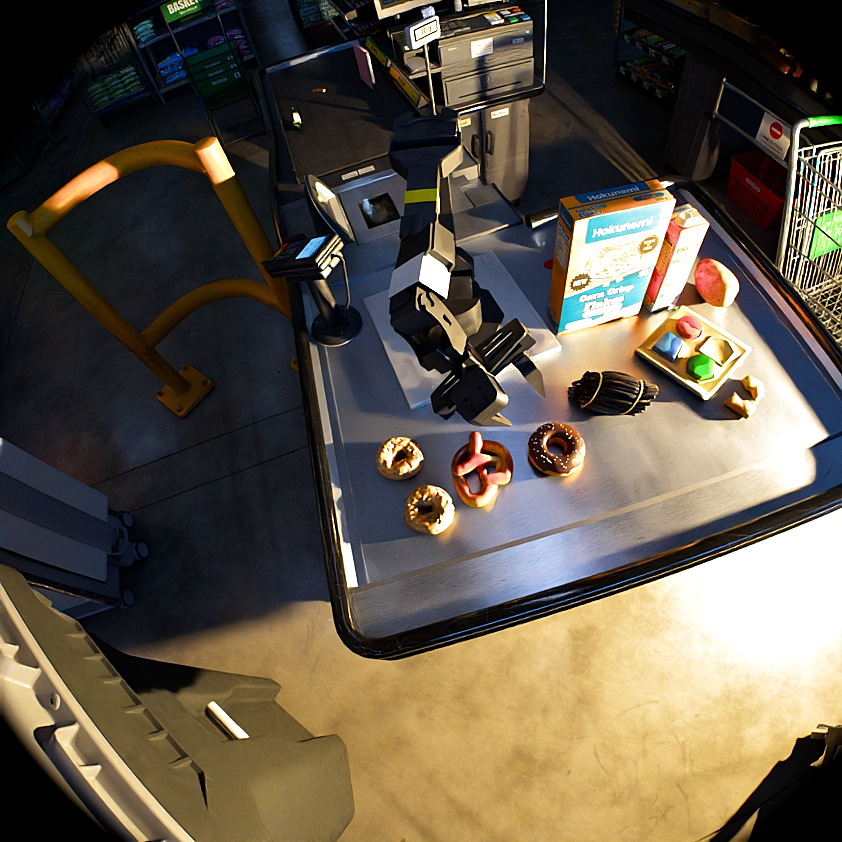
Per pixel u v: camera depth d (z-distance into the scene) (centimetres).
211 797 62.4
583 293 87.7
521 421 88.4
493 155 214.1
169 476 194.3
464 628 68.6
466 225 117.6
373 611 76.1
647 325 95.6
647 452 81.9
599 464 82.0
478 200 122.2
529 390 91.6
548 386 91.5
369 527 82.1
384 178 133.7
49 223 130.4
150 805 45.2
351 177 136.5
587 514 77.9
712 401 85.0
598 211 72.7
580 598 69.0
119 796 45.5
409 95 155.9
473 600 74.8
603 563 74.9
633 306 94.6
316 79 181.2
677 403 85.8
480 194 123.5
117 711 58.6
